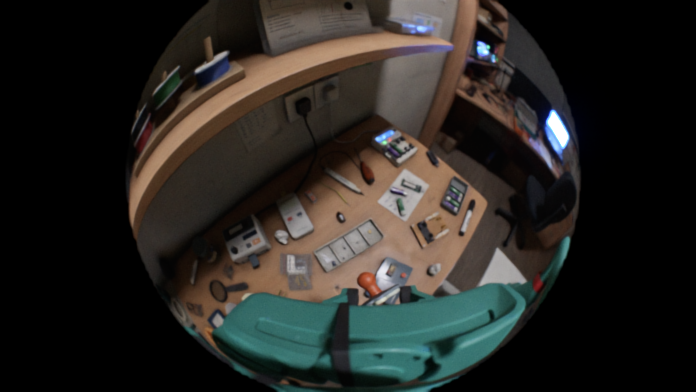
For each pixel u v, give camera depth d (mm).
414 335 68
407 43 242
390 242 468
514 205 1288
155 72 71
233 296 337
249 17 190
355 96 607
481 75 1261
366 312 99
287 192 530
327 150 623
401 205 510
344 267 427
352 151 626
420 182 572
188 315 220
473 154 1729
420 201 538
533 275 891
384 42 228
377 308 103
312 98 472
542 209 834
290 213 471
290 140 532
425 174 593
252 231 399
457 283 1029
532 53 608
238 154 414
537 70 725
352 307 107
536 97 834
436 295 981
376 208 520
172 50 85
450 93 1030
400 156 596
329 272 417
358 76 545
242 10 161
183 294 266
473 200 526
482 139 1895
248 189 519
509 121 936
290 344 59
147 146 84
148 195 78
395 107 864
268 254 426
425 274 418
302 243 453
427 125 1349
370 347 50
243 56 202
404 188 558
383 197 538
